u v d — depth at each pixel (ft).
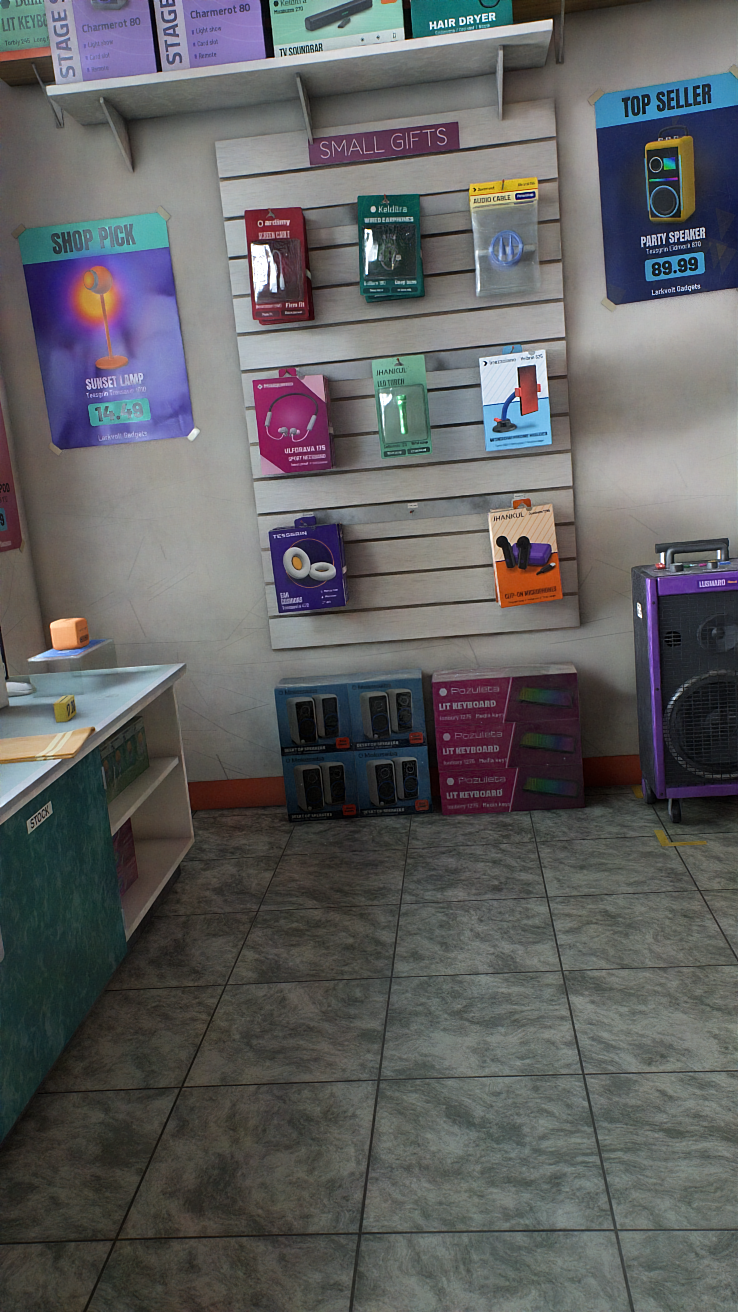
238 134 9.143
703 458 9.334
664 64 8.763
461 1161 4.932
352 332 9.321
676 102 8.801
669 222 8.976
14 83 9.158
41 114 9.252
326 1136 5.201
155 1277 4.418
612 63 8.793
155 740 8.554
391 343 9.311
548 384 9.266
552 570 9.138
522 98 8.899
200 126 9.158
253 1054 5.976
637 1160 4.839
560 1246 4.375
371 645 9.917
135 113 9.034
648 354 9.204
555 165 8.922
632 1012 6.052
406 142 8.984
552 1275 4.232
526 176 8.957
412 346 9.301
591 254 9.087
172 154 9.221
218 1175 4.997
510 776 9.441
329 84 8.755
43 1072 5.444
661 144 8.870
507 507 9.402
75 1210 4.863
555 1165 4.851
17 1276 4.506
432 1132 5.156
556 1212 4.563
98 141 9.254
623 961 6.639
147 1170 5.083
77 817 6.114
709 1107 5.166
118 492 9.839
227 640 10.027
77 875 6.055
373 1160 4.995
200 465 9.724
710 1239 4.349
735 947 6.697
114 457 9.778
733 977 6.340
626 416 9.319
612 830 8.841
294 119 9.082
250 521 9.785
